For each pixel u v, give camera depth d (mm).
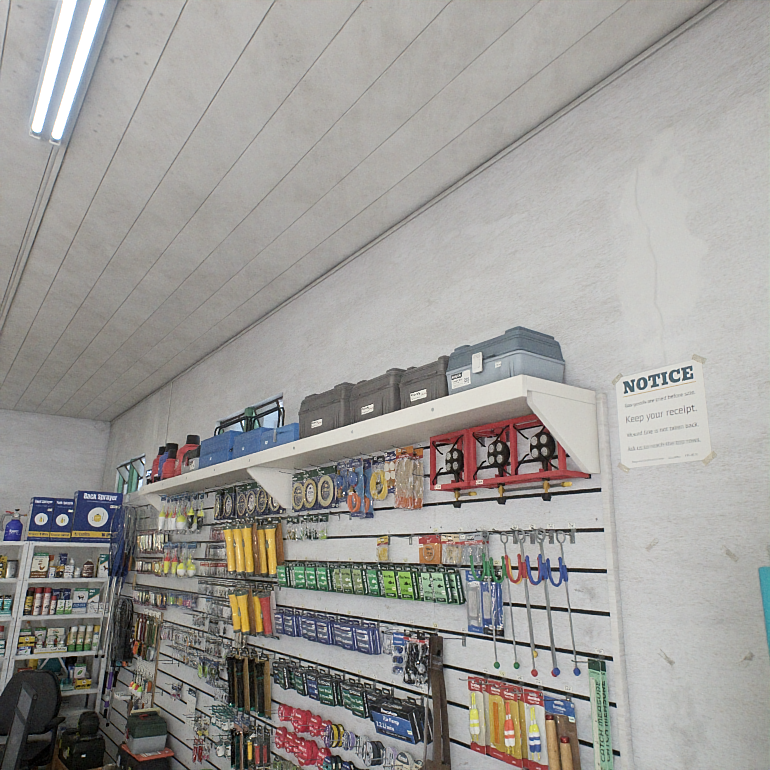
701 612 1599
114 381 5978
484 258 2500
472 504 2301
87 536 6100
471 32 1958
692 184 1810
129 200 2921
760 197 1647
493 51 2027
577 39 1978
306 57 2068
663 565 1697
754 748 1460
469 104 2259
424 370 2228
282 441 3053
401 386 2311
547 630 1945
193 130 2438
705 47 1852
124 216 3060
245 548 3460
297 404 3657
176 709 4366
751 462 1557
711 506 1619
